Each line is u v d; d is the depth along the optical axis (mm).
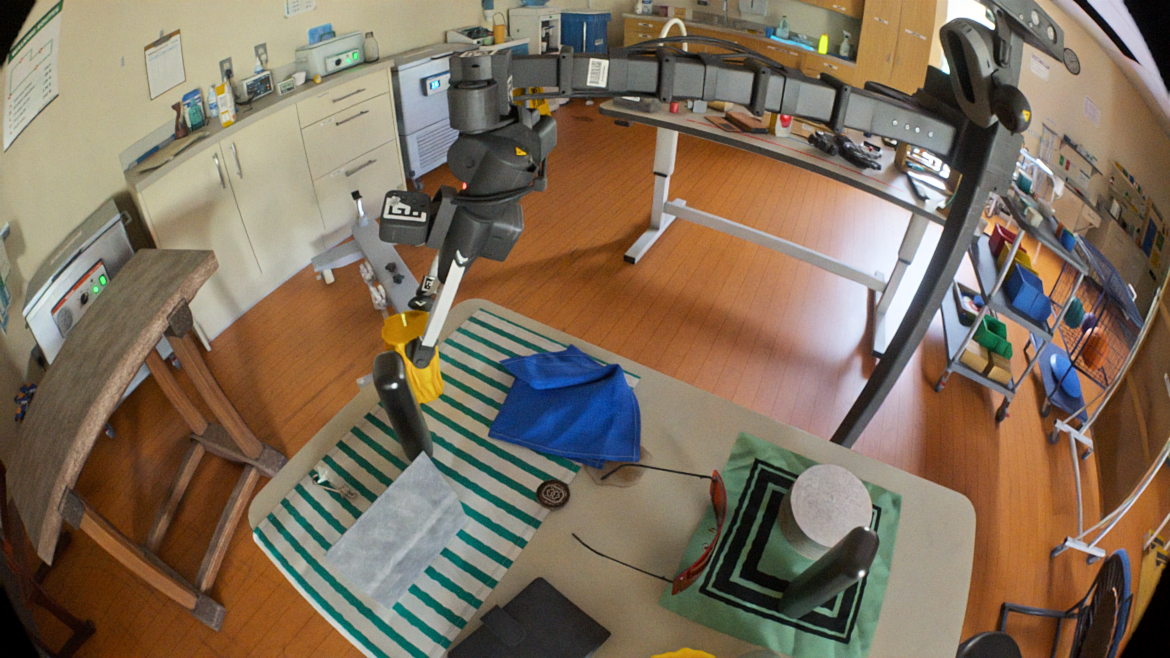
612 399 636
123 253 1146
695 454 594
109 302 790
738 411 646
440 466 571
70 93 726
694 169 3053
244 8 1500
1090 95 1656
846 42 3263
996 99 253
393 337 558
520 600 436
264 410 1484
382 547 389
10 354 702
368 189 2297
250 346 1726
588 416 624
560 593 444
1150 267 1618
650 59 407
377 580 380
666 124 1564
